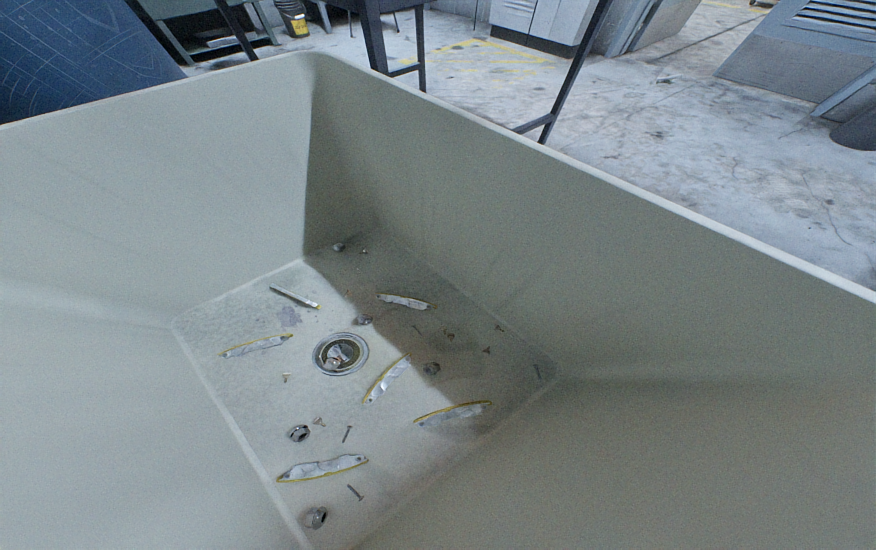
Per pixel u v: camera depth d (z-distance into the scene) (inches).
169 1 73.06
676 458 6.04
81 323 12.56
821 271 4.87
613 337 10.34
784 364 6.19
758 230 46.75
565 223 8.01
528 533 6.62
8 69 18.43
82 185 9.87
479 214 10.72
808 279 4.97
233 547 9.69
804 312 5.38
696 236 5.77
